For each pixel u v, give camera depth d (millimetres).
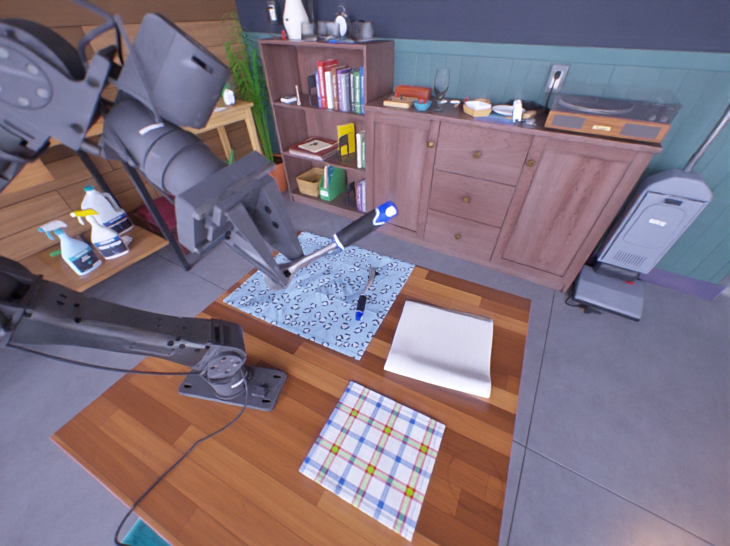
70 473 1103
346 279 776
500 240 1761
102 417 518
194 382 555
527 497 1046
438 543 395
